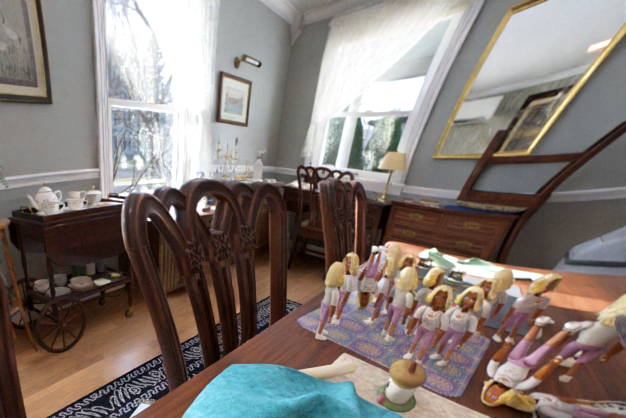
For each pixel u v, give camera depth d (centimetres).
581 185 234.6
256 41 272.9
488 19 235.3
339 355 55.0
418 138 274.5
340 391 42.9
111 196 218.0
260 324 234.8
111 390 172.5
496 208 228.2
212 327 67.2
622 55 215.4
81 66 181.8
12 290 216.1
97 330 223.7
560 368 53.5
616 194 228.7
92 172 218.9
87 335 218.2
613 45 214.5
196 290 61.7
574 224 241.7
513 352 40.8
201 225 62.5
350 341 58.8
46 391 171.5
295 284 304.7
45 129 184.5
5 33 149.7
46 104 178.1
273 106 329.1
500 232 238.7
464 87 249.4
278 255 81.2
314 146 326.6
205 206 279.9
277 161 371.9
